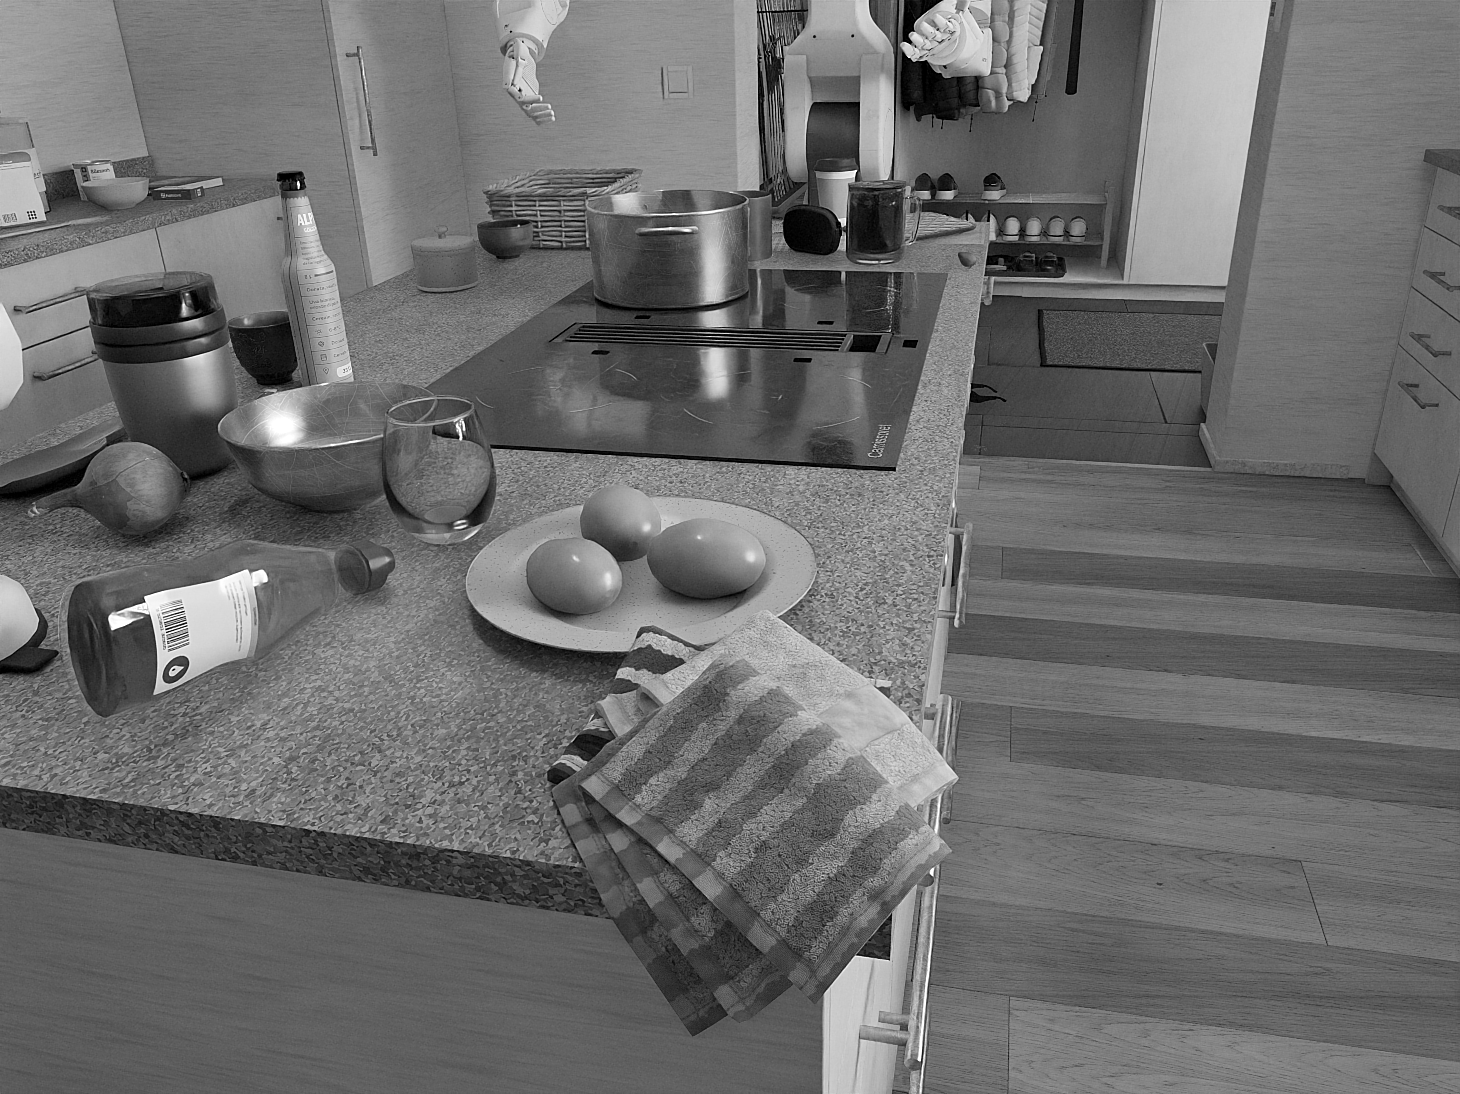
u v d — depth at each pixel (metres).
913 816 0.524
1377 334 3.157
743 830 0.520
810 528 0.881
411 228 3.202
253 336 1.225
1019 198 5.609
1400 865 1.849
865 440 1.044
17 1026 0.706
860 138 2.236
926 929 0.855
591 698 0.671
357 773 0.610
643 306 1.514
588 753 0.605
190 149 2.978
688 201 1.658
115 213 2.483
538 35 1.985
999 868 1.871
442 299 1.630
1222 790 2.038
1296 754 2.128
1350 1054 1.521
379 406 1.011
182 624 0.638
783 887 0.502
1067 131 5.604
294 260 1.169
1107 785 2.060
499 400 1.181
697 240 1.480
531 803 0.583
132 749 0.635
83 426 1.154
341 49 2.804
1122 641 2.520
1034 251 5.877
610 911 0.521
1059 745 2.175
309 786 0.600
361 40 2.887
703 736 0.561
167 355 0.946
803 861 0.507
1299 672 2.385
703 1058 0.578
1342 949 1.690
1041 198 5.588
